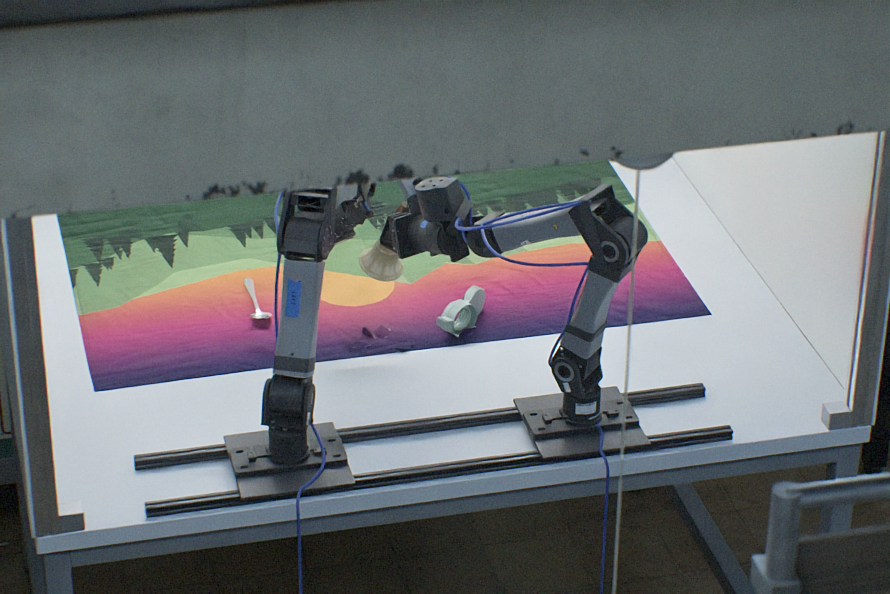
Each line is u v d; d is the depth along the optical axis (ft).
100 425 13.001
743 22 6.800
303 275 12.290
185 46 6.415
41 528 12.045
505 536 16.973
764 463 13.070
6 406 16.574
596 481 12.837
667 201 15.449
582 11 6.655
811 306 13.778
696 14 6.749
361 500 12.463
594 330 12.540
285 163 6.670
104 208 6.604
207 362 13.595
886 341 17.089
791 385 13.449
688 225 15.155
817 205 13.503
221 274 14.513
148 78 6.436
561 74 6.741
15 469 16.126
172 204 15.328
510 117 6.771
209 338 13.834
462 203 12.740
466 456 12.769
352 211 13.180
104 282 14.409
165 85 6.459
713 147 6.991
